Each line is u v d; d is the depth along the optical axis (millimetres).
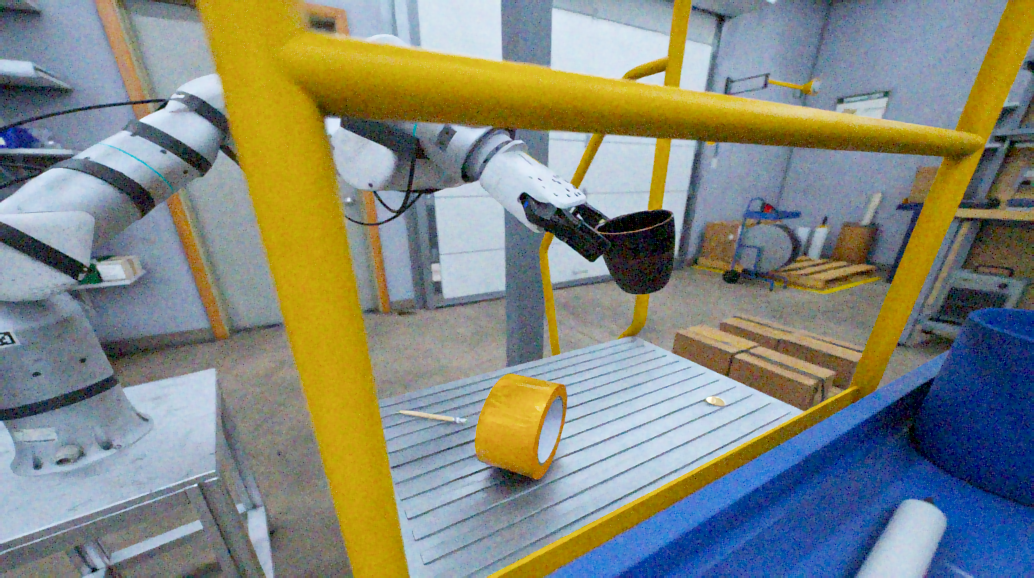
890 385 264
